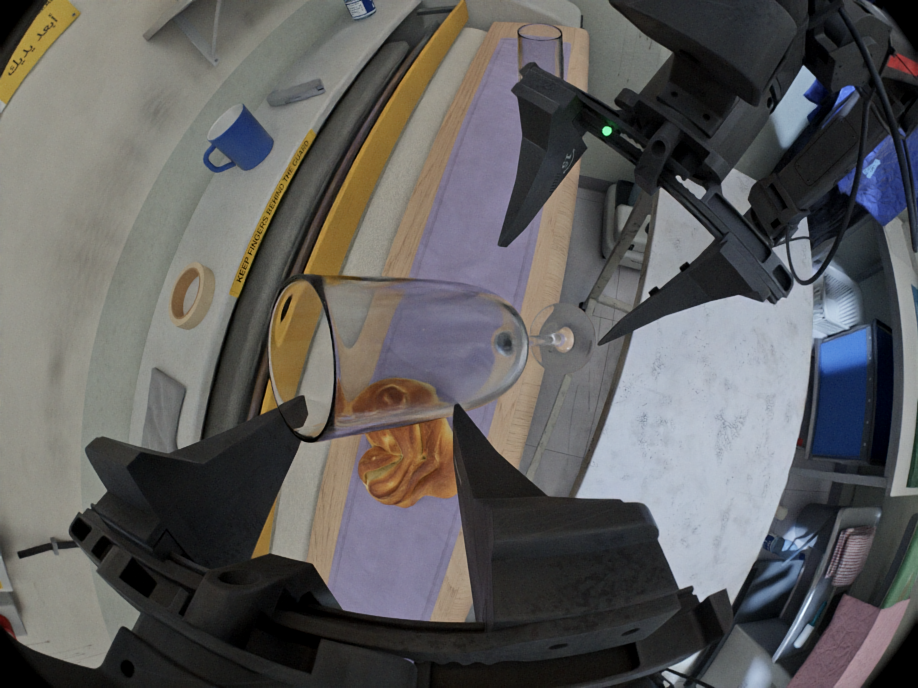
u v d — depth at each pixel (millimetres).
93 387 331
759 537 278
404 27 668
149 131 323
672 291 123
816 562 717
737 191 391
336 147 615
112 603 267
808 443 882
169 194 418
